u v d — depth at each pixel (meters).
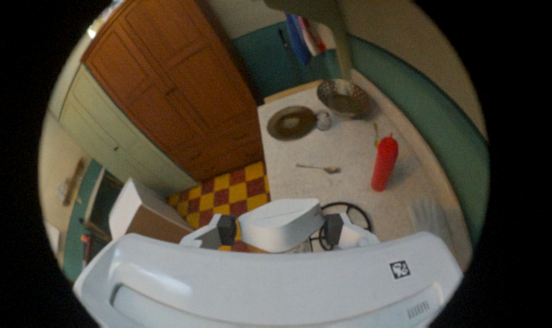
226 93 1.198
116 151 1.420
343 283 0.053
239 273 0.063
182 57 0.903
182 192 2.133
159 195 2.156
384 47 0.352
